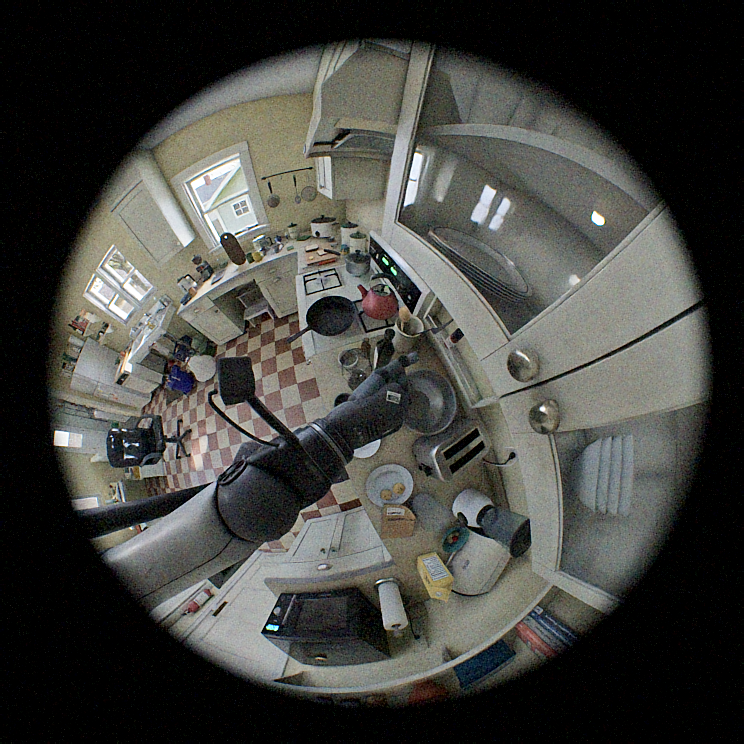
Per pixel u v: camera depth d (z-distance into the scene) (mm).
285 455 93
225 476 64
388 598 204
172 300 734
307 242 1089
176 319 959
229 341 1557
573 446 131
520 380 102
